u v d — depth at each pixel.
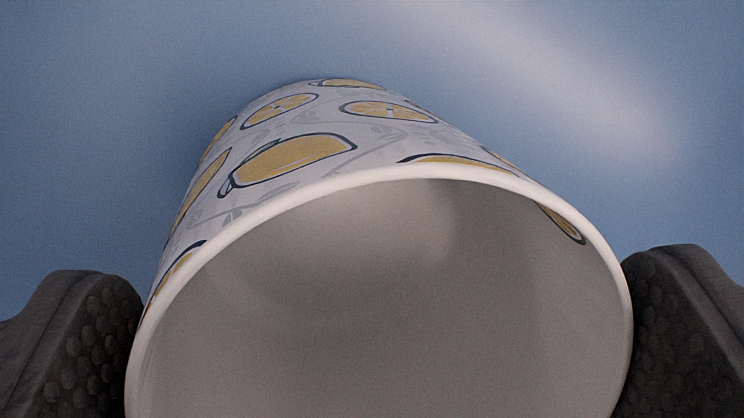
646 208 0.179
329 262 0.156
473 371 0.128
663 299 0.077
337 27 0.137
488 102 0.153
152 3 0.125
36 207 0.137
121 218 0.144
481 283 0.140
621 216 0.178
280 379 0.137
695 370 0.067
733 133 0.176
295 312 0.160
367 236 0.156
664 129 0.169
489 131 0.156
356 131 0.079
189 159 0.142
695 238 0.190
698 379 0.065
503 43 0.147
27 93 0.125
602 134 0.164
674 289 0.073
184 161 0.142
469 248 0.148
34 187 0.135
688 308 0.069
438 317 0.151
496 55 0.148
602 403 0.090
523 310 0.120
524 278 0.119
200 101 0.137
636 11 0.151
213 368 0.119
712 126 0.172
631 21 0.152
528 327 0.117
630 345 0.083
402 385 0.139
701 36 0.158
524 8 0.144
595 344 0.093
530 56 0.150
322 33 0.136
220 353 0.126
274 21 0.133
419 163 0.064
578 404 0.096
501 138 0.158
